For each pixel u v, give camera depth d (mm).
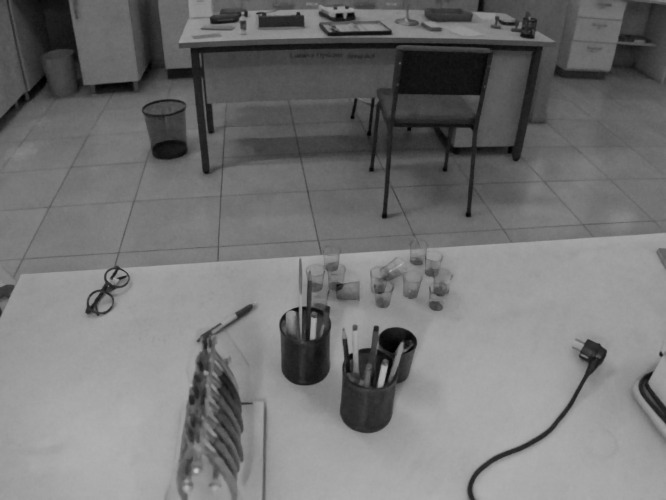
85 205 2760
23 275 1073
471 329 975
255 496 688
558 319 998
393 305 1026
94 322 969
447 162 3090
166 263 2372
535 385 868
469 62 2318
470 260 1145
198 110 2828
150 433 781
